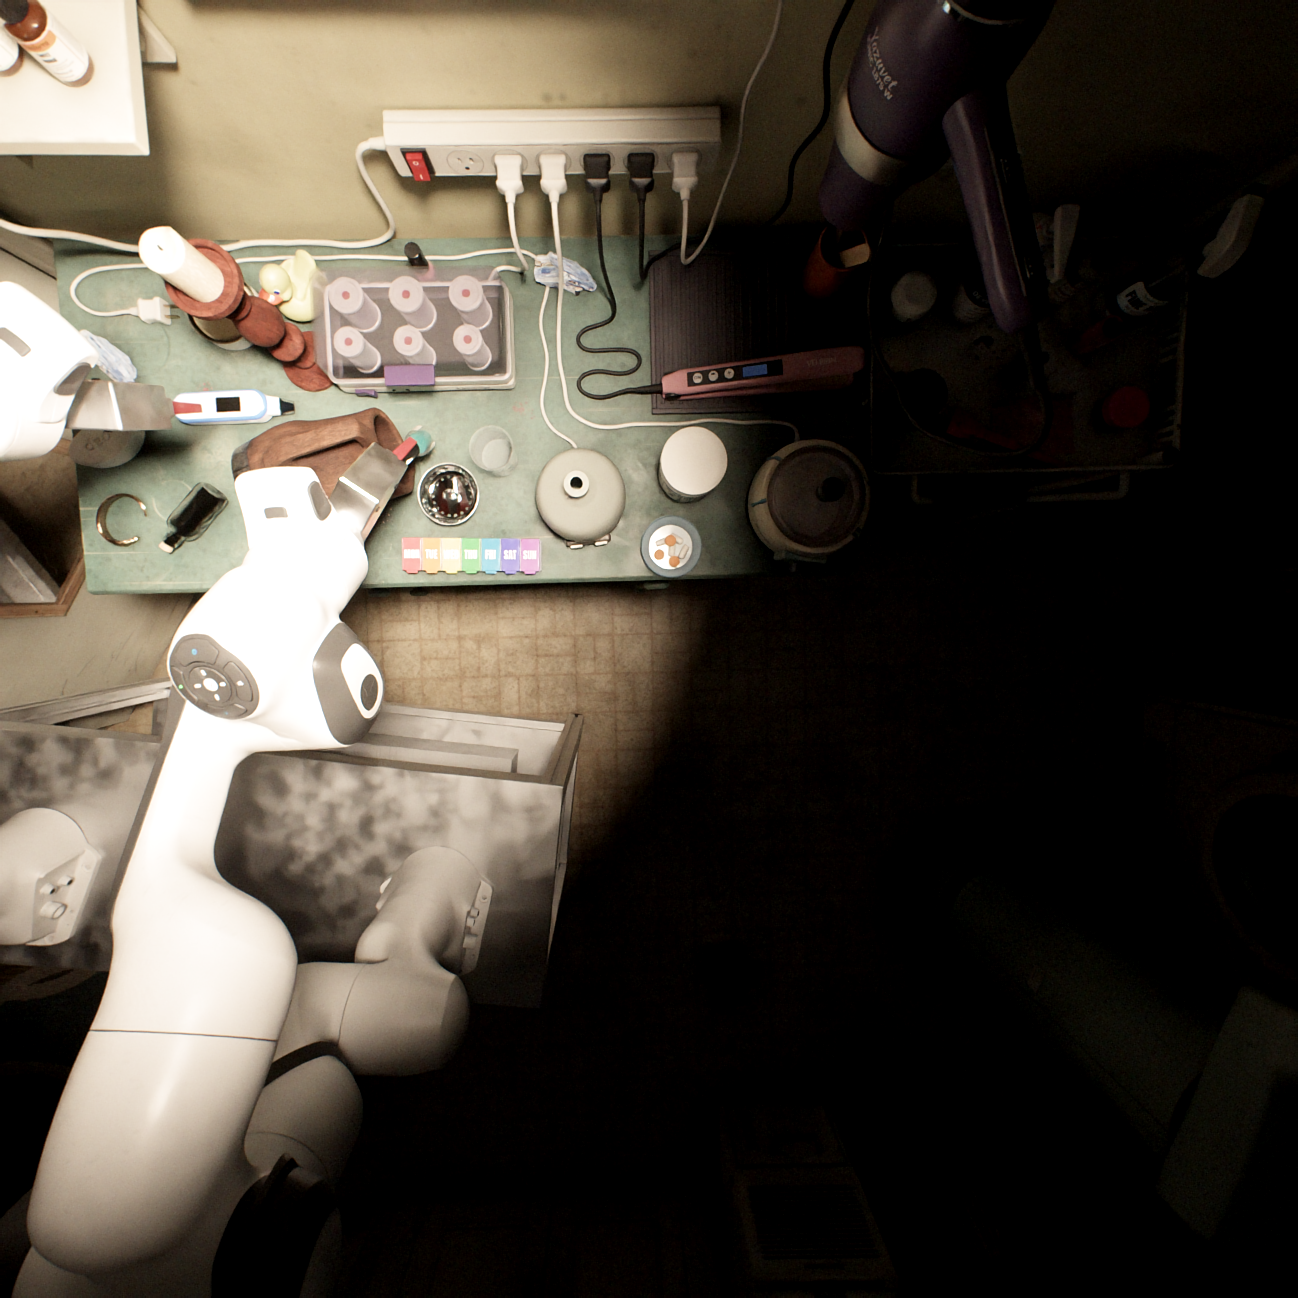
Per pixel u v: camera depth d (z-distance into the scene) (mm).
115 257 847
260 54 587
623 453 878
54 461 1109
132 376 852
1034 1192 1792
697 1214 1733
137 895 460
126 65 488
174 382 859
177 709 552
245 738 557
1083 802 1774
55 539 1191
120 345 855
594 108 652
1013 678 1746
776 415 879
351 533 584
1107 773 1770
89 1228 353
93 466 843
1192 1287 1564
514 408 871
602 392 872
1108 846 1784
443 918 944
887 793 1761
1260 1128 909
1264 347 1692
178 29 561
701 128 655
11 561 1134
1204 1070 987
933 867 1729
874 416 946
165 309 844
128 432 832
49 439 513
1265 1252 921
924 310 879
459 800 1084
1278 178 790
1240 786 1428
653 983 1783
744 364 818
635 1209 1751
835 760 1751
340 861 1086
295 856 1084
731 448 880
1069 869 1786
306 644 514
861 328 926
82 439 835
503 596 1703
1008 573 1727
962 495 907
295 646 500
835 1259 1365
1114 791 1773
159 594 1544
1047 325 942
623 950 1775
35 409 485
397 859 1088
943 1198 1572
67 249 845
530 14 551
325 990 727
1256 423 1713
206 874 493
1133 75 643
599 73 613
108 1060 386
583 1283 1581
